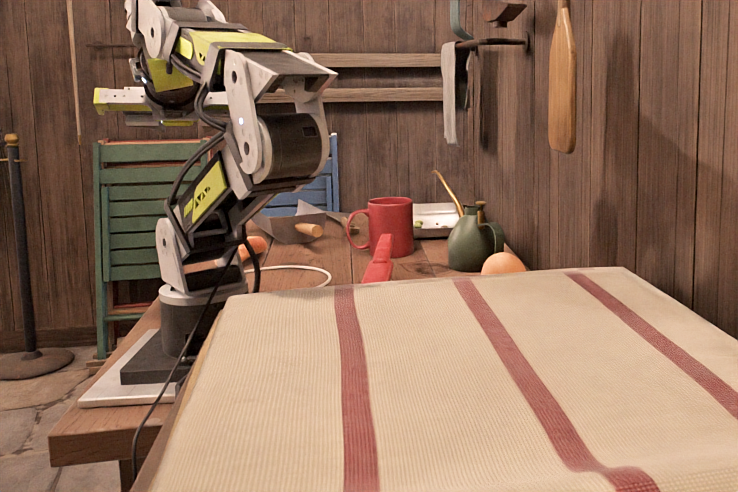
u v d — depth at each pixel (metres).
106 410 0.724
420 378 0.471
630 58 0.805
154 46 0.773
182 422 0.417
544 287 0.657
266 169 0.618
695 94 0.660
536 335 0.546
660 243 0.744
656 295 0.640
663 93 0.725
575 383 0.463
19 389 2.703
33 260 3.033
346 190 3.283
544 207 1.171
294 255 1.321
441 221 1.597
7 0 2.892
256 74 0.609
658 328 0.554
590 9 0.928
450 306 0.608
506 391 0.452
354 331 0.553
